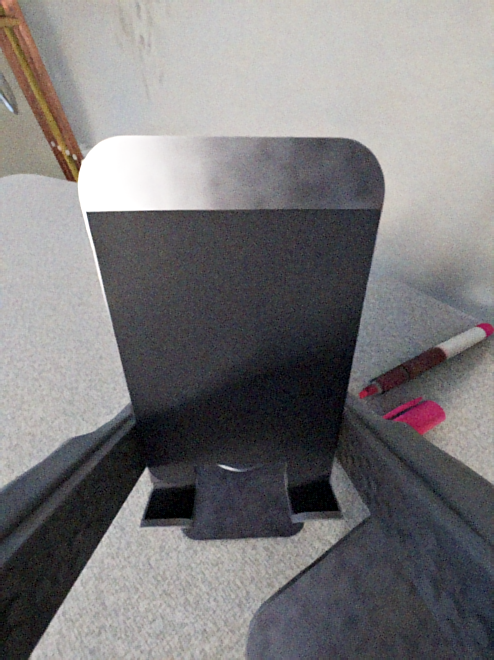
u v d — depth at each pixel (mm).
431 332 184
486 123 247
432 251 343
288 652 62
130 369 63
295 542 111
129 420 75
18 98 989
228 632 94
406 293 209
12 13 586
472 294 339
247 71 377
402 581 72
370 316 193
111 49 549
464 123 257
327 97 326
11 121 1010
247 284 56
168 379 65
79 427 139
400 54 260
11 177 336
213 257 53
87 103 749
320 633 65
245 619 96
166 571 104
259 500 118
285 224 51
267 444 76
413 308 199
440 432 140
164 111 546
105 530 56
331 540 111
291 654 62
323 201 51
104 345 173
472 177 275
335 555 71
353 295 58
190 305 57
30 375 158
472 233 303
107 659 89
